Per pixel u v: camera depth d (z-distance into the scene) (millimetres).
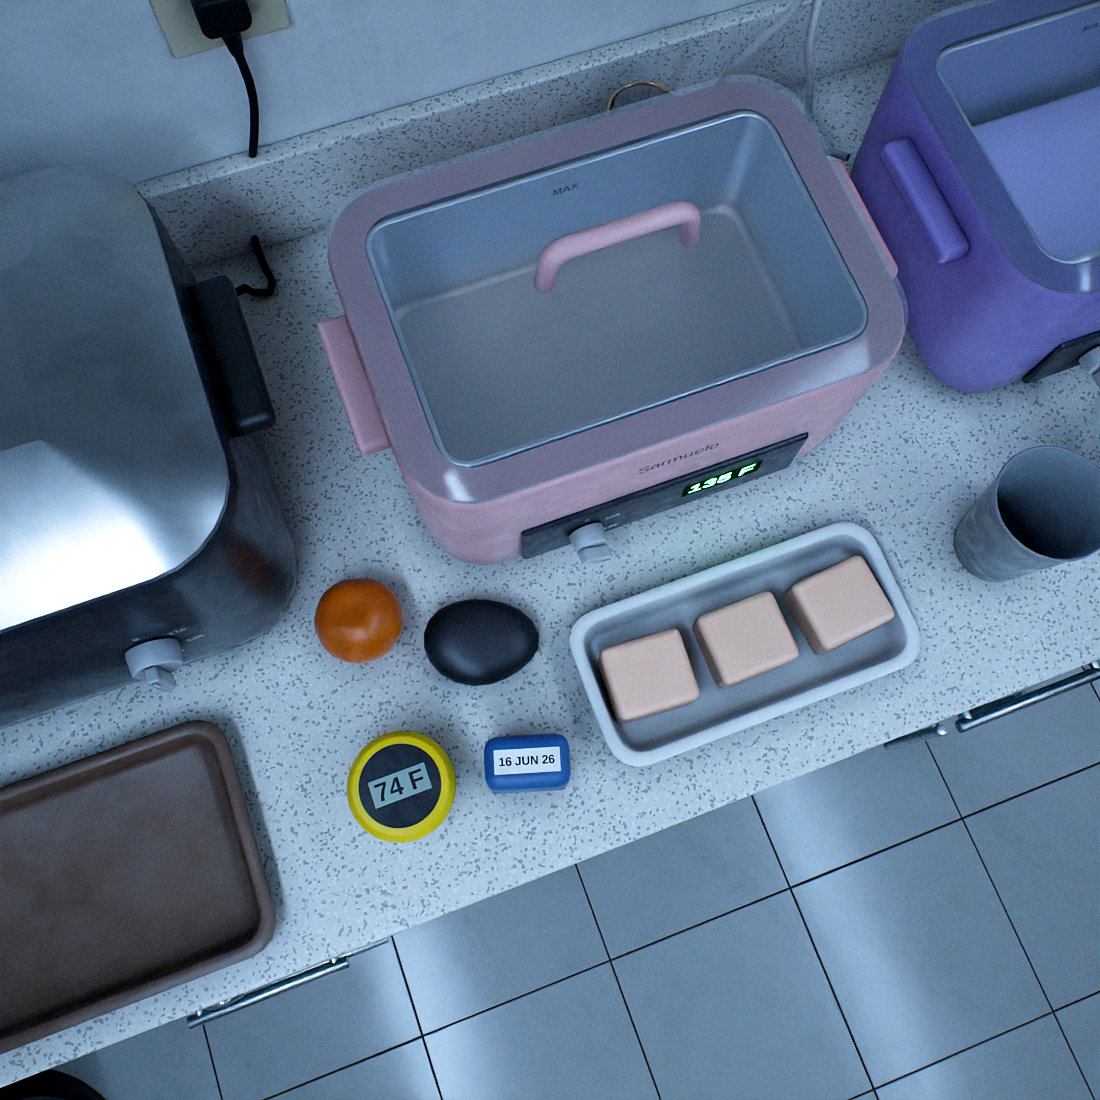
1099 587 782
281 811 725
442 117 788
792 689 750
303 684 751
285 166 776
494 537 684
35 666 608
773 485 802
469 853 718
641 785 734
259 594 668
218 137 749
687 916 1559
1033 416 823
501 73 792
